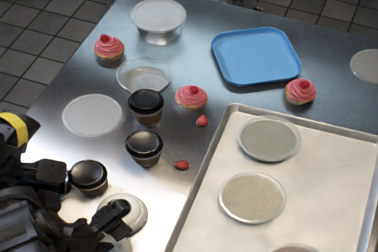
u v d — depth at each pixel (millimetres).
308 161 920
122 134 948
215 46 1070
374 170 909
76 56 1051
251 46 1073
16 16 2241
